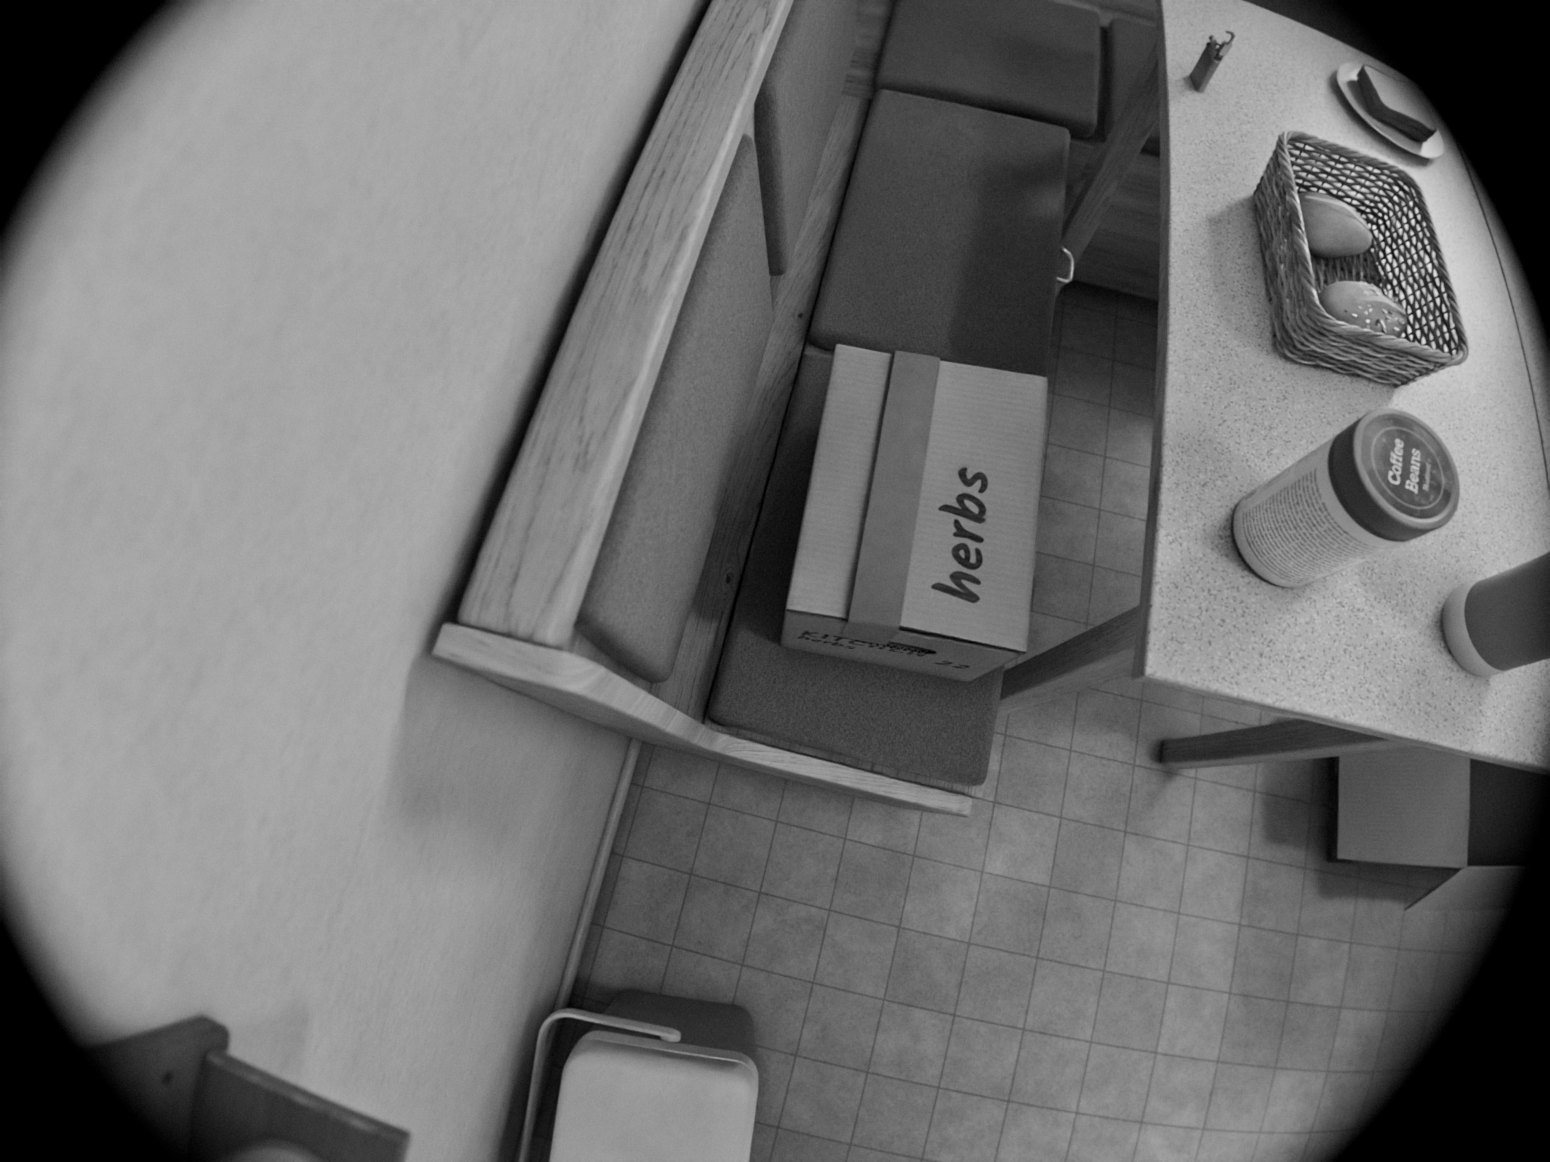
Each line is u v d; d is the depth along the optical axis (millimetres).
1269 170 699
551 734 794
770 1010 1178
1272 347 689
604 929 1218
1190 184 753
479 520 506
